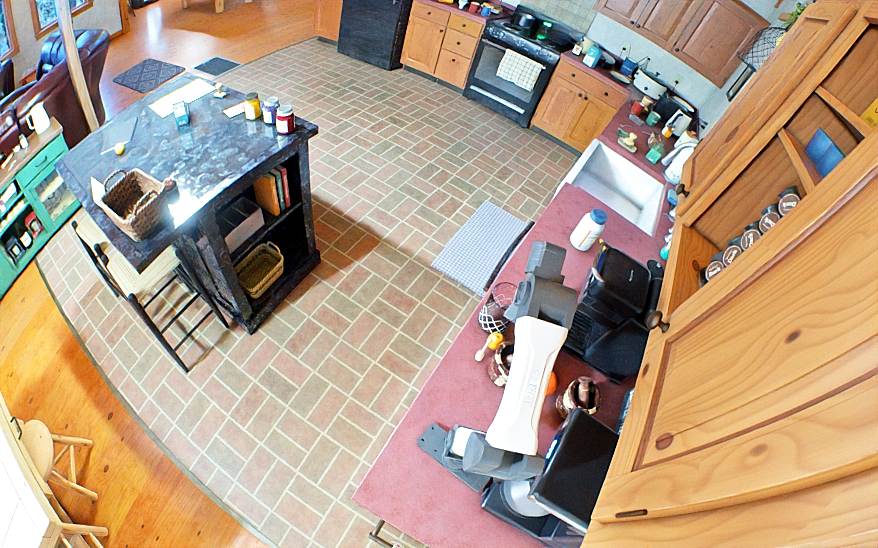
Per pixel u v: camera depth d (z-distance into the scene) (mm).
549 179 3088
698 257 775
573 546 740
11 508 404
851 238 235
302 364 1771
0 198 733
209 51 2752
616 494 426
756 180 657
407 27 2872
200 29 2973
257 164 1103
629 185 2102
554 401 1077
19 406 938
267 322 1796
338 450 1654
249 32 3125
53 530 510
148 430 1323
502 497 868
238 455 1471
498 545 850
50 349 1170
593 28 2724
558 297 512
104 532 980
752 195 687
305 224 1697
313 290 1964
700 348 433
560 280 571
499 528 871
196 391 1509
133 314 1505
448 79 3215
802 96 456
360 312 2001
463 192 2673
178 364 1431
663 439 406
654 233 1664
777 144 571
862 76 352
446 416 959
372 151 2602
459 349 1056
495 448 486
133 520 1110
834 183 280
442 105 3182
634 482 406
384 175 2518
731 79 2219
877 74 325
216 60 2692
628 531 385
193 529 1235
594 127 3041
